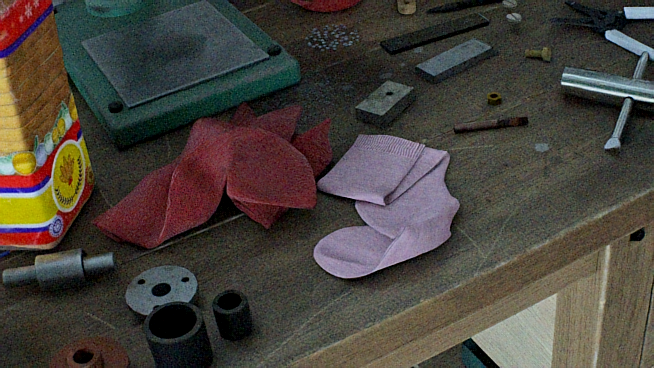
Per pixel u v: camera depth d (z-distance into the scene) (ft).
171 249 2.557
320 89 3.140
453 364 5.301
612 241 2.569
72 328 2.344
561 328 3.239
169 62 3.171
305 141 2.733
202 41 3.267
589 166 2.656
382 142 2.799
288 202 2.524
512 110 2.924
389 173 2.688
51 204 2.530
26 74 2.362
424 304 2.305
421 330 2.350
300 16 3.585
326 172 2.765
